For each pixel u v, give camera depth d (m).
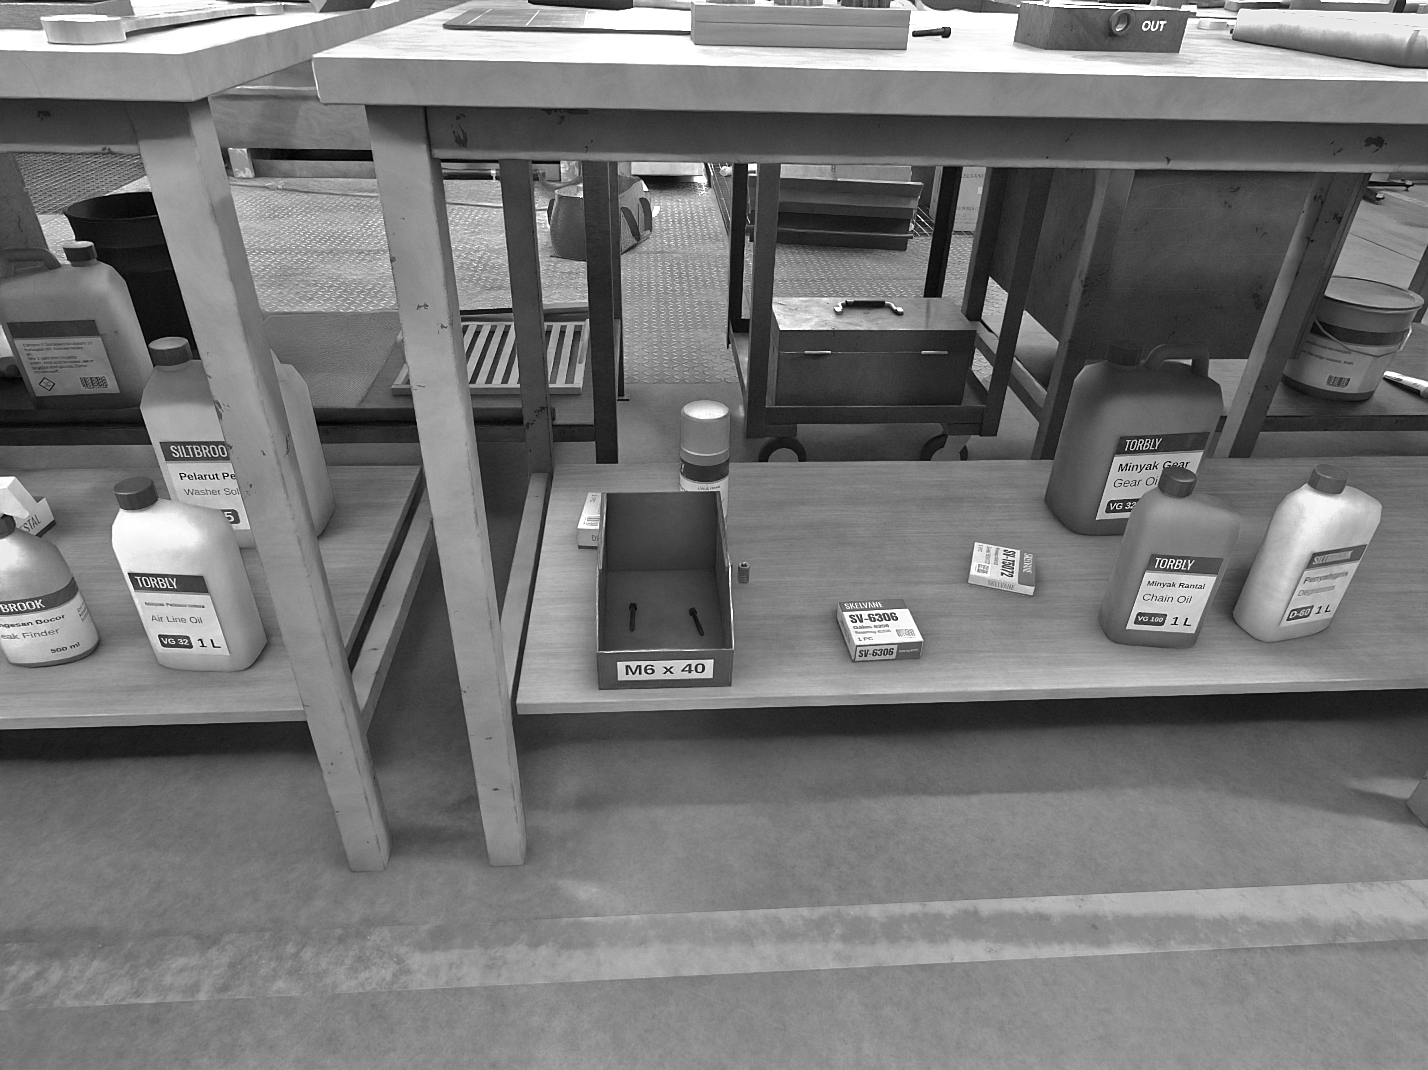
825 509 1.369
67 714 0.971
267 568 0.835
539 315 1.338
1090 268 1.544
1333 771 1.245
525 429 1.435
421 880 1.062
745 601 1.171
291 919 1.016
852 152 0.680
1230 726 1.313
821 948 1.004
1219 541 1.027
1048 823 1.157
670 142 0.667
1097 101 0.639
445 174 4.084
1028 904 1.057
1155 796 1.199
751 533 1.308
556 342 1.906
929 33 0.838
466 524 0.824
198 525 0.946
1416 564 1.287
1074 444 1.295
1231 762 1.254
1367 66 0.719
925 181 3.895
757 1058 0.903
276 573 0.838
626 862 1.091
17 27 0.675
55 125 0.634
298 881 1.057
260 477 0.785
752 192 3.148
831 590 1.197
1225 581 1.239
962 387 1.807
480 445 1.977
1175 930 1.034
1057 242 1.753
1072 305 1.599
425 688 1.334
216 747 1.227
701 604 1.157
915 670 1.068
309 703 0.925
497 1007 0.939
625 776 1.203
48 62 0.583
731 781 1.201
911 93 0.628
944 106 0.634
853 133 0.672
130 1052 0.891
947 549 1.286
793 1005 0.949
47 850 1.083
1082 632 1.137
